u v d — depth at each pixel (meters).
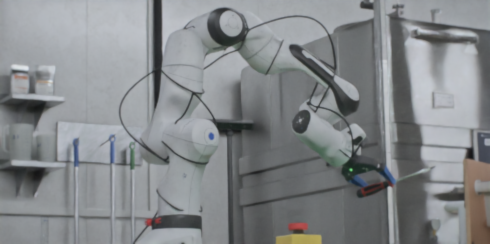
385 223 5.852
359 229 6.102
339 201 6.274
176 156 3.124
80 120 6.887
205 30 3.247
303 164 6.598
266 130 6.966
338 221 6.270
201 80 3.225
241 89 7.257
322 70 3.366
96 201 6.860
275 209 6.823
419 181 6.040
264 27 3.352
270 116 6.934
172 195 3.128
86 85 6.941
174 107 3.205
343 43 6.335
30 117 6.743
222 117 7.344
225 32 3.219
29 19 6.828
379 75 5.973
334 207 6.310
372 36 6.116
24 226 6.630
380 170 3.445
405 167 5.994
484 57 6.386
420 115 6.118
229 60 7.429
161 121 3.200
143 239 3.110
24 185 6.665
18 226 6.613
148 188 7.028
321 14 7.818
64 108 6.851
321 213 6.413
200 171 3.150
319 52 6.531
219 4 7.454
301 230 2.489
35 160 6.719
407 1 8.182
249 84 7.172
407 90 6.101
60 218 6.739
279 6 7.668
